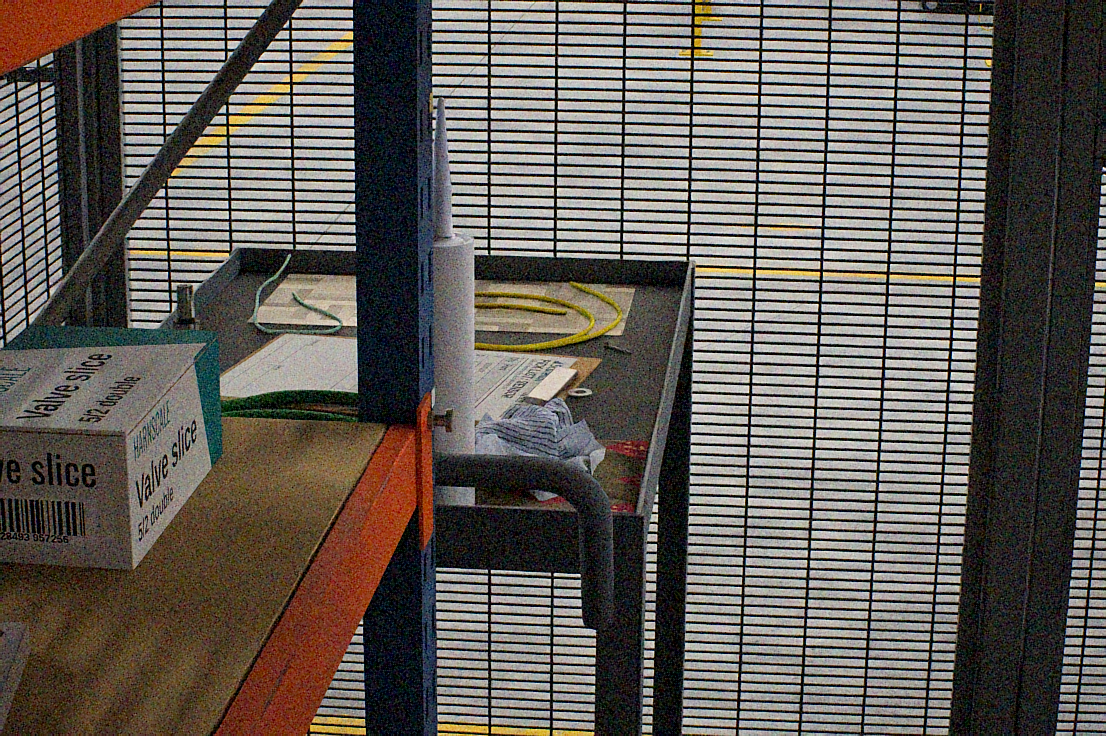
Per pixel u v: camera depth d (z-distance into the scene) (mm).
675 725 2617
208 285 2370
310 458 1399
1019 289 2554
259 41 1433
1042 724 2708
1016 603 2662
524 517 1706
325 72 2594
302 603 1175
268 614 1159
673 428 2514
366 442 1430
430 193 1478
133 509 1210
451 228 1711
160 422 1259
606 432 1963
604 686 1736
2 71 661
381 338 1457
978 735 2715
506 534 1712
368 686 1528
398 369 1462
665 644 2589
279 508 1312
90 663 1096
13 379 1280
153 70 2615
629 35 2543
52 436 1198
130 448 1201
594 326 2289
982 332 2584
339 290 2421
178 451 1299
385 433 1462
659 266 2459
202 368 1347
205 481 1356
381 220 1435
